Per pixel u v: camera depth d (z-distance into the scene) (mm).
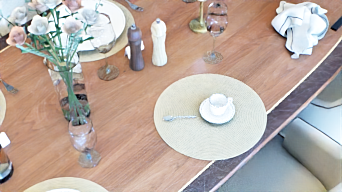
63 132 1468
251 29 1700
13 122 1498
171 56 1638
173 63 1619
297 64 1595
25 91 1571
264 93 1528
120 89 1561
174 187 1343
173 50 1654
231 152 1400
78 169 1389
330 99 1853
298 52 1592
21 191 1354
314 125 1690
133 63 1578
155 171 1376
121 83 1575
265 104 1502
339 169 1517
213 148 1410
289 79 1558
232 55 1630
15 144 1449
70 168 1392
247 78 1568
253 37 1677
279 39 1666
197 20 1711
